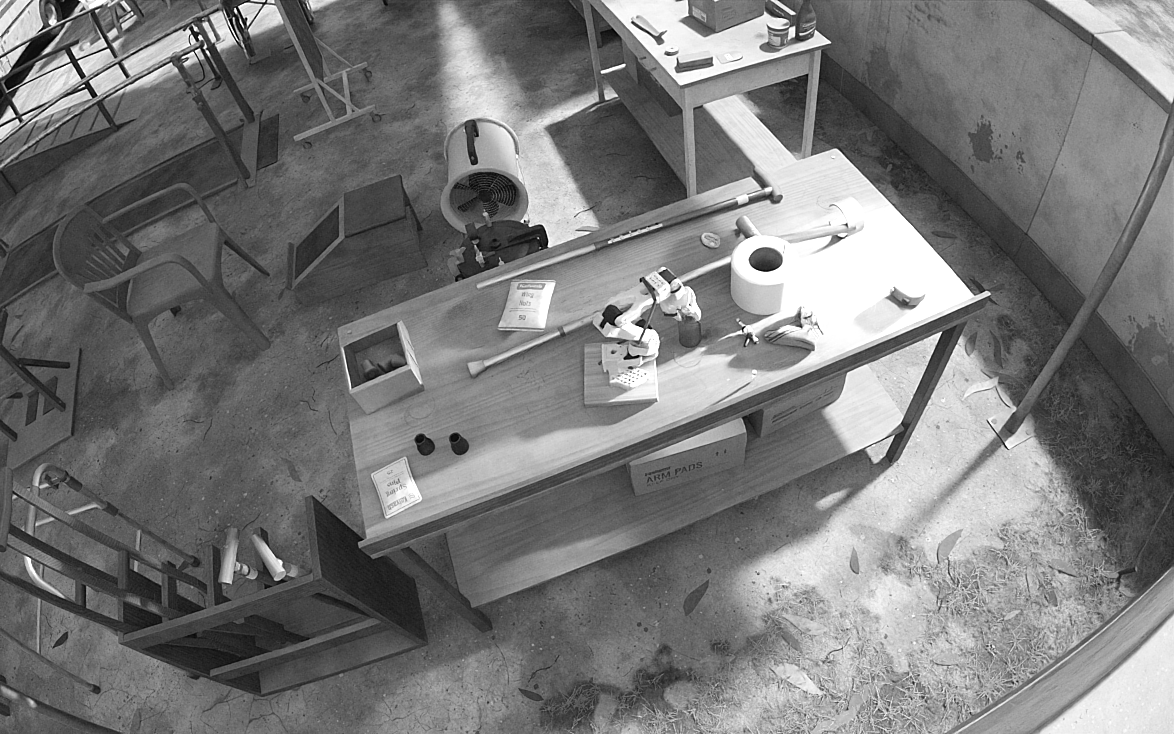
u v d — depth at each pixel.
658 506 1.903
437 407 1.511
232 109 4.277
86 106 2.912
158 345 2.975
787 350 1.452
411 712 1.856
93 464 2.609
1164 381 1.812
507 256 2.339
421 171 3.391
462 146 2.809
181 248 2.663
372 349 1.641
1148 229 1.704
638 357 1.412
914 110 2.731
